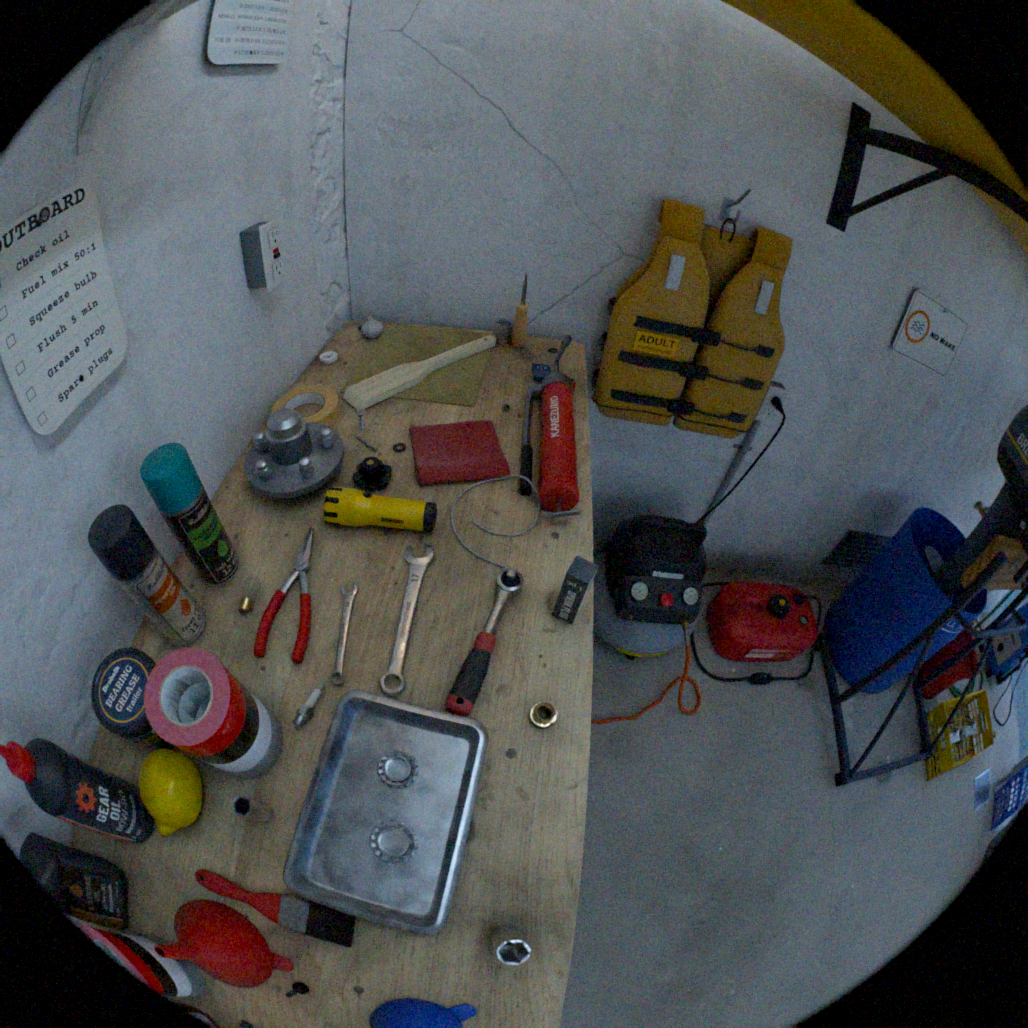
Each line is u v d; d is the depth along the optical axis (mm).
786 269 869
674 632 1306
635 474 1399
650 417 1129
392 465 724
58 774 190
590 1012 594
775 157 682
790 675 1380
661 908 845
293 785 383
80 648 355
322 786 371
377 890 315
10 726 206
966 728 1008
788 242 769
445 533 639
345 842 346
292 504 650
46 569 308
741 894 843
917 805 908
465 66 646
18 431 255
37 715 258
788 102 571
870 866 790
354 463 721
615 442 1322
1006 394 861
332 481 689
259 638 482
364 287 1054
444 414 826
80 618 361
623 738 1234
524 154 791
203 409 592
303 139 627
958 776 927
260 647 475
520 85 673
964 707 1160
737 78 568
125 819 256
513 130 752
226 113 403
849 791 1033
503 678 500
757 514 1455
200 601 517
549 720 449
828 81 485
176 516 436
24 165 124
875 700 1275
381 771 398
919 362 912
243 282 616
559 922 306
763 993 518
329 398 799
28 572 279
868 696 1292
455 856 333
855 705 1271
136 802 289
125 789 285
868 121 515
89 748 336
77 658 348
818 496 1357
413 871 335
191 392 554
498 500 690
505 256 971
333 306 1000
